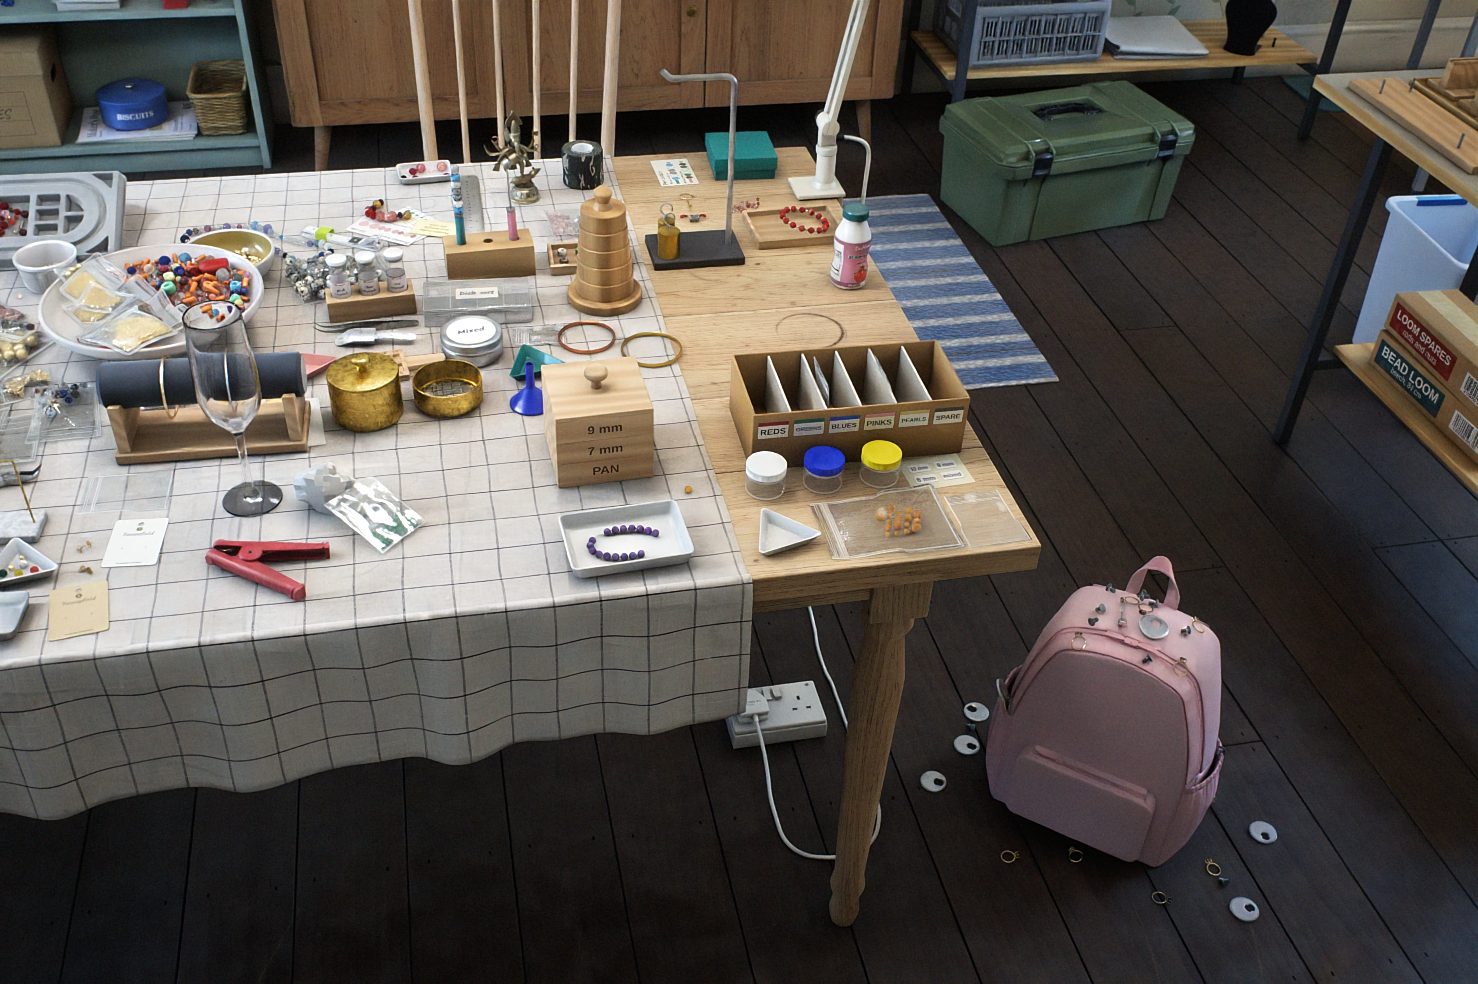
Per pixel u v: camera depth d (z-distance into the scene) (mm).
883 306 1751
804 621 2383
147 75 3708
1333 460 2814
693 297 1749
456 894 1926
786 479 1463
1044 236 3508
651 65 3569
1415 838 2068
